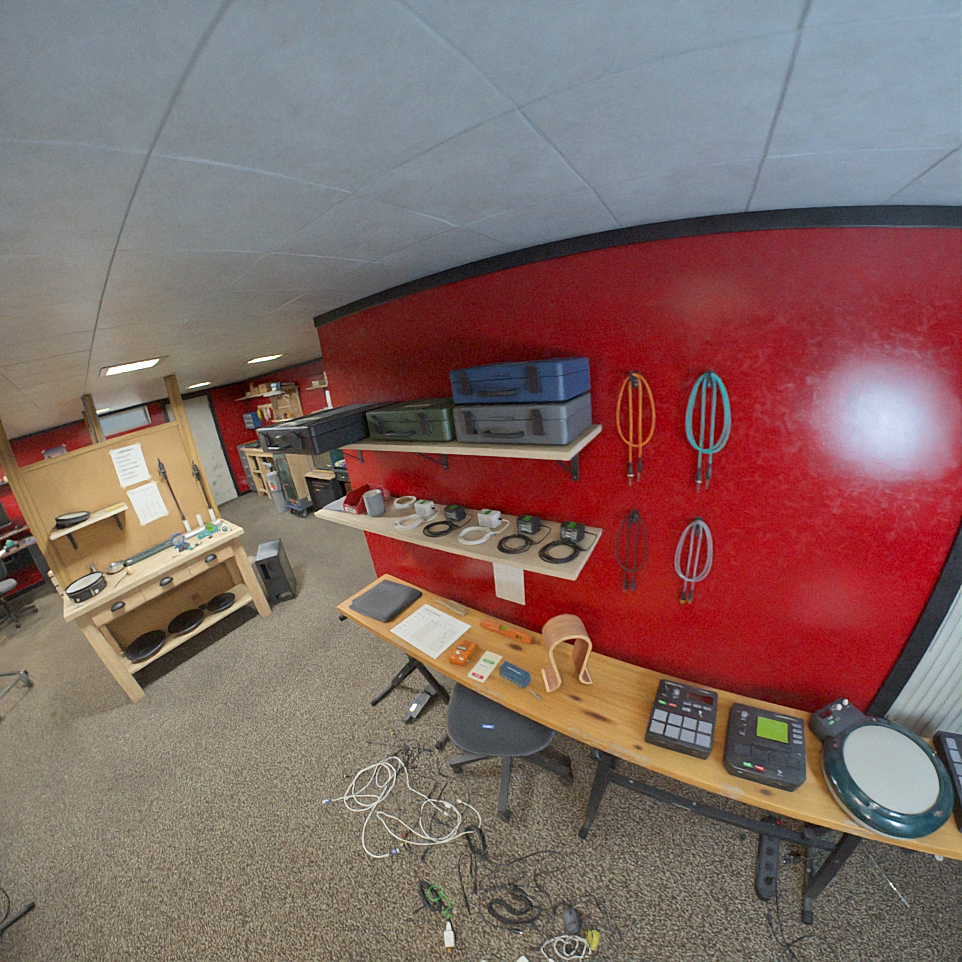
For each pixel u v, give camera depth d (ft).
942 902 1.583
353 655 7.264
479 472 4.428
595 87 0.943
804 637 2.952
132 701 5.789
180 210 1.247
